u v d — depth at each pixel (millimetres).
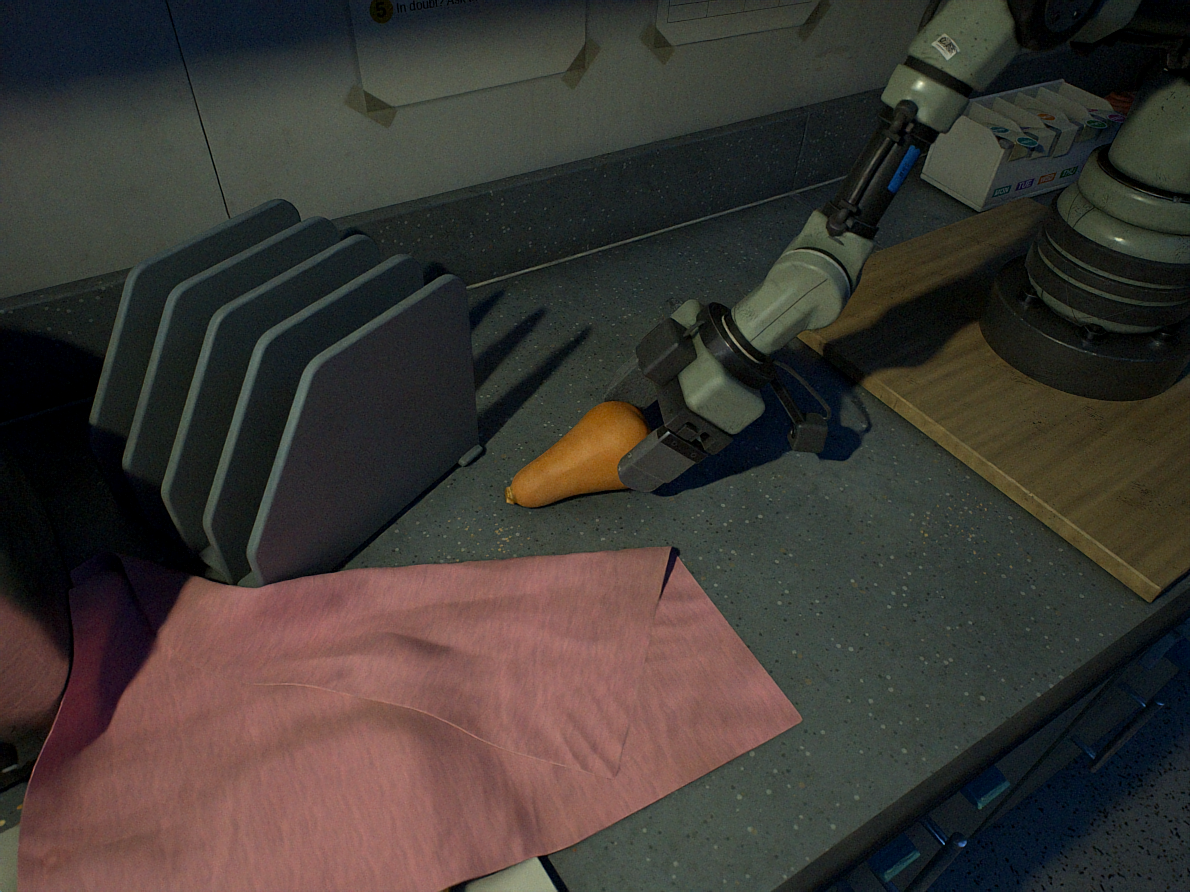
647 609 578
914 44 479
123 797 463
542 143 825
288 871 425
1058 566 623
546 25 749
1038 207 991
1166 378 728
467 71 736
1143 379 719
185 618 540
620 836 471
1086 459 682
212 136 660
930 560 623
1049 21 462
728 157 935
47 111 592
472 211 800
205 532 586
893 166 505
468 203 793
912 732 523
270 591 532
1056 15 460
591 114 834
